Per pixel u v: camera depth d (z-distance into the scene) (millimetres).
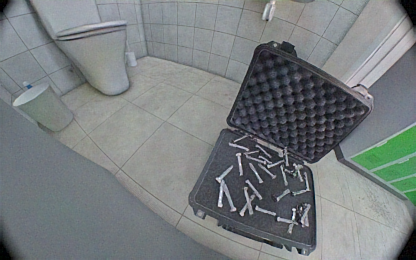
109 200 175
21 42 256
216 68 1011
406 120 212
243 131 439
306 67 240
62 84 581
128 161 421
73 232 59
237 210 268
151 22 903
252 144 422
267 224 245
